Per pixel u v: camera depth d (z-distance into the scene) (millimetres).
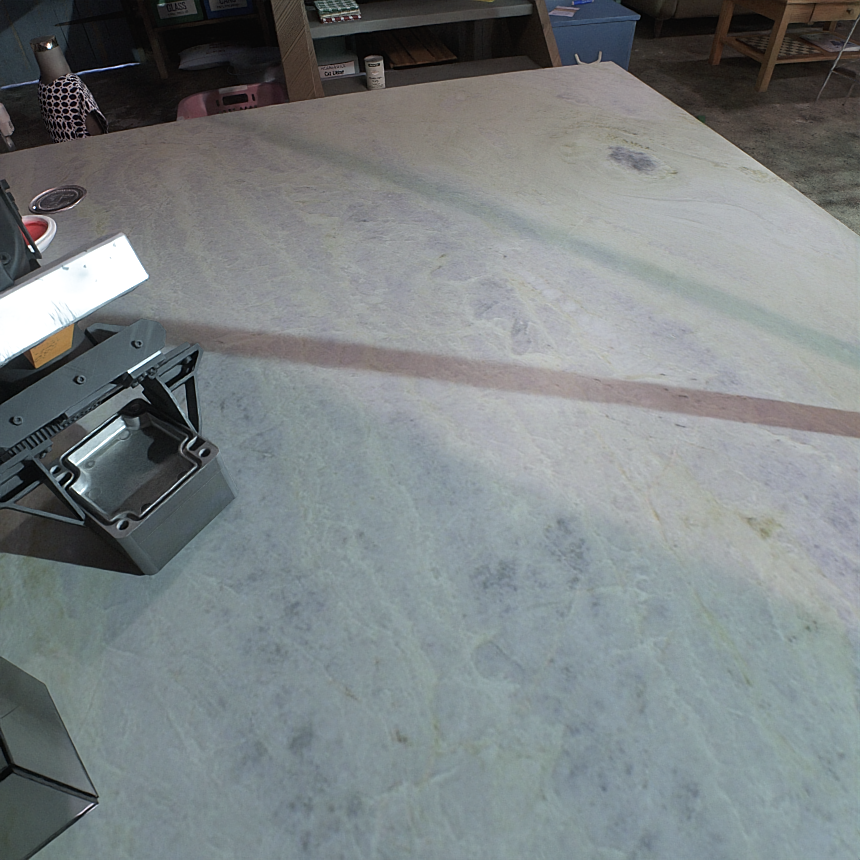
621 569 356
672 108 804
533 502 389
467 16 2183
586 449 417
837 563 352
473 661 323
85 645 334
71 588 358
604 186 661
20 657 330
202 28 3694
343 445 426
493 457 415
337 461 417
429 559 365
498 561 362
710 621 332
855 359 467
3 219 264
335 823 274
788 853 257
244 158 740
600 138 744
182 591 356
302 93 1866
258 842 270
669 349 481
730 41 3194
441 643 330
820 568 350
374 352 490
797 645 321
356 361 484
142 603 351
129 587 358
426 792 282
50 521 391
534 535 373
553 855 263
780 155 2567
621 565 358
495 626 336
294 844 269
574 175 679
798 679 309
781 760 283
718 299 522
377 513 388
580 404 445
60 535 384
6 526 390
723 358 472
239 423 444
